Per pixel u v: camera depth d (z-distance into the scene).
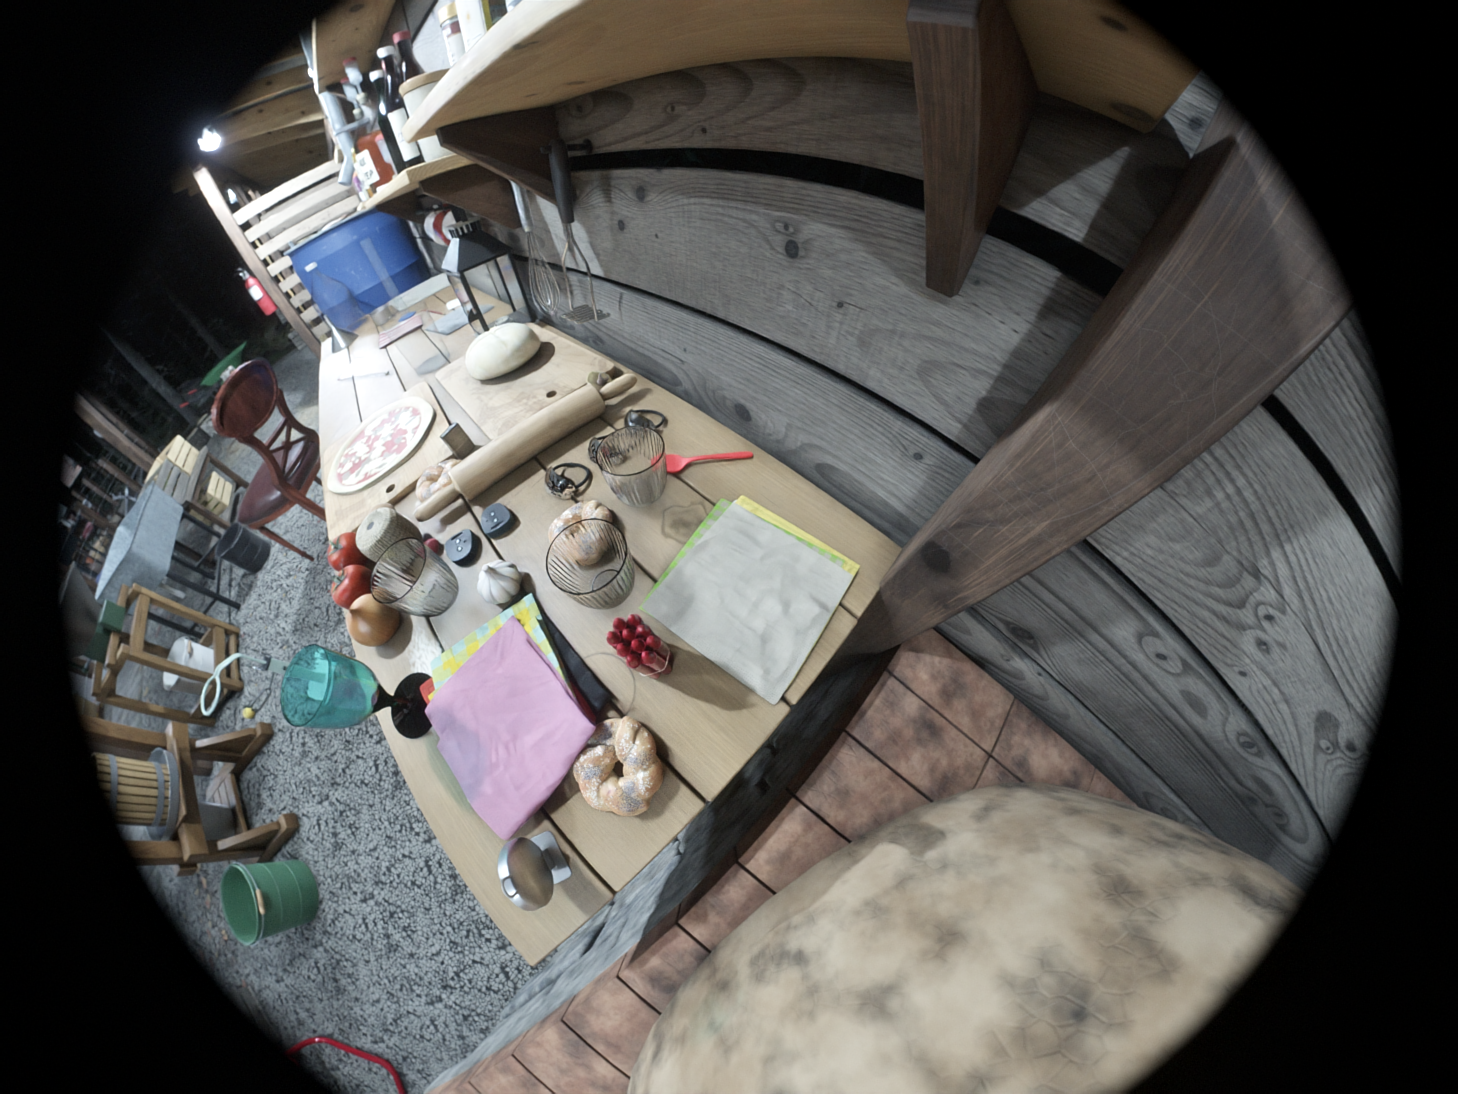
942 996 0.123
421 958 0.560
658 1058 0.169
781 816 0.360
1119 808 0.230
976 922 0.166
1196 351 0.078
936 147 0.086
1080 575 0.266
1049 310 0.167
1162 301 0.079
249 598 1.121
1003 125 0.079
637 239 0.378
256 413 0.714
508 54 0.085
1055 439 0.160
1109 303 0.119
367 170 0.455
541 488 0.457
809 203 0.227
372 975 0.468
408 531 0.370
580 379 0.555
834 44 0.099
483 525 0.406
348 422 0.555
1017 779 0.369
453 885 0.722
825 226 0.235
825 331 0.314
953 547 0.276
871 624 0.465
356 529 0.402
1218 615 0.160
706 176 0.258
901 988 0.142
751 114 0.186
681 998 0.230
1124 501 0.144
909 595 0.364
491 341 0.511
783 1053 0.127
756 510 0.444
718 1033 0.166
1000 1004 0.099
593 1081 0.165
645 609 0.373
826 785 0.378
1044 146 0.099
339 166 0.964
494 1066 0.153
